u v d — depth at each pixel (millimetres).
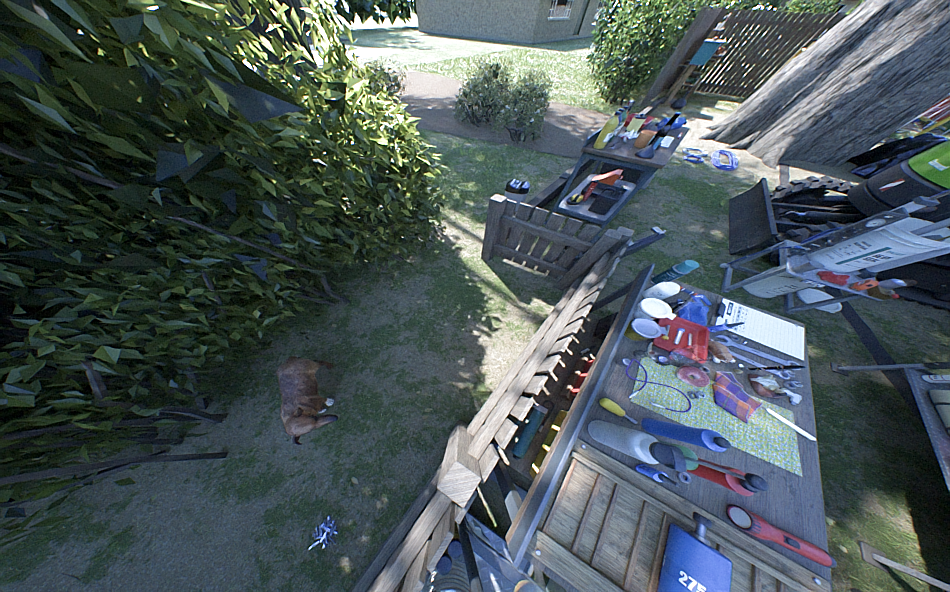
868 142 3099
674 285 840
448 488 555
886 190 1684
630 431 504
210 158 677
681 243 2197
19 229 647
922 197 1121
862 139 3086
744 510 516
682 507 537
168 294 749
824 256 1455
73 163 692
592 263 1391
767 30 5253
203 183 743
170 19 415
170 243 764
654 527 515
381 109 1470
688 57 5598
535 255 1716
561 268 1664
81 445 807
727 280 1890
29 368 564
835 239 1302
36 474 650
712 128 4209
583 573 471
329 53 1167
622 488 555
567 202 2106
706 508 545
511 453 1008
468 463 620
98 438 790
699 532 478
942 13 2271
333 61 1201
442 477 579
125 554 918
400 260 1955
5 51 354
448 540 518
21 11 348
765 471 591
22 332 965
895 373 1465
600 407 675
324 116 831
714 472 466
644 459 453
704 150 3545
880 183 1740
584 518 516
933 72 2553
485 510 1024
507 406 800
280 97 581
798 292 1851
